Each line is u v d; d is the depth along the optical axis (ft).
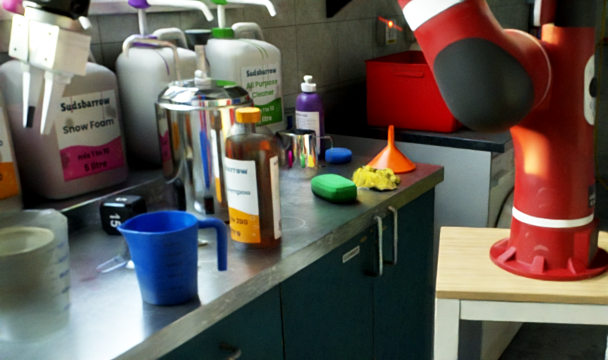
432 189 6.102
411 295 6.054
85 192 4.510
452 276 3.923
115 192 4.583
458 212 7.374
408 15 3.232
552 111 3.780
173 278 3.385
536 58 3.474
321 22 7.624
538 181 3.866
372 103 7.452
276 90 6.123
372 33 8.682
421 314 6.339
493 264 4.098
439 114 7.247
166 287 3.391
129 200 4.312
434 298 7.828
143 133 5.105
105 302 3.459
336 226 4.561
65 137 4.305
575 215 3.896
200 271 3.837
